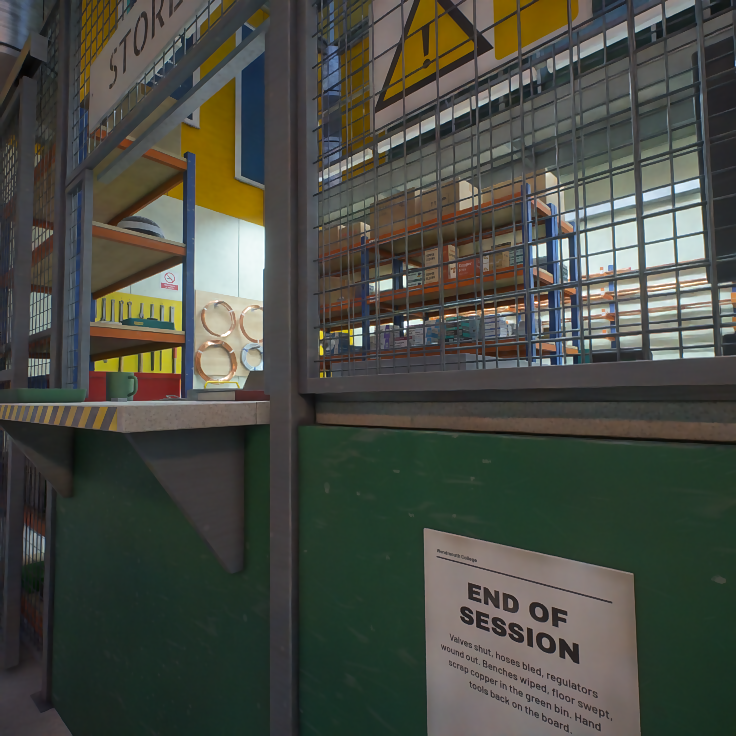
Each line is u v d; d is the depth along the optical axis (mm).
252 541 741
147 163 1909
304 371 671
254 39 858
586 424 447
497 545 461
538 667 429
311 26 705
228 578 783
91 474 1241
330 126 6534
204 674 823
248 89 5575
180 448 683
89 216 1369
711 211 363
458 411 542
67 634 1326
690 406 392
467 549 483
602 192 4218
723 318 3598
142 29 1093
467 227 2684
